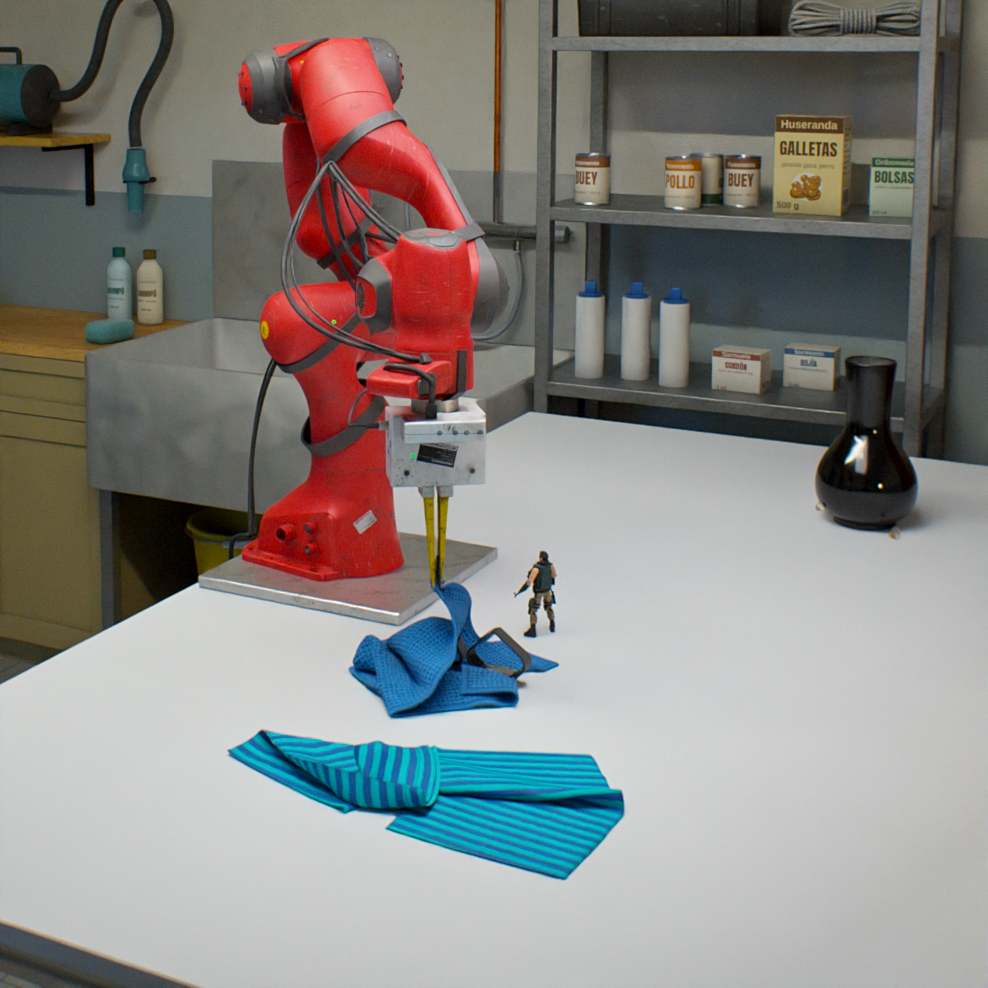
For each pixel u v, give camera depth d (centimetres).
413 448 176.7
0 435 403.9
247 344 418.2
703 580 214.5
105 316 435.6
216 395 355.7
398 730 167.6
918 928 130.2
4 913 132.3
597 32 336.8
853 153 344.2
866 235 308.8
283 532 215.0
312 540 212.5
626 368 344.8
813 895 135.2
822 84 345.6
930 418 321.1
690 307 364.6
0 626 409.9
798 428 356.2
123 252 425.5
